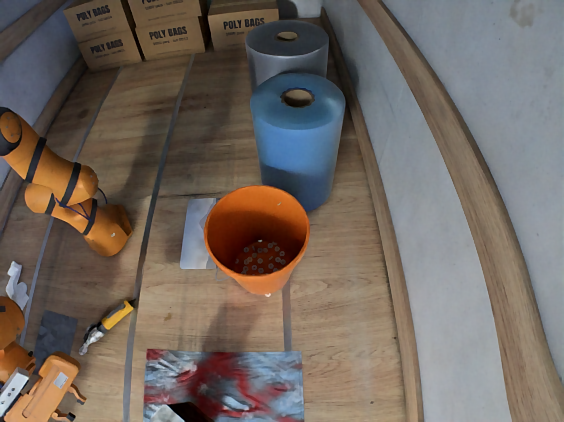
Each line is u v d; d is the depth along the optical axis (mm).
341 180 1147
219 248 831
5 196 1124
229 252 922
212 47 1737
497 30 332
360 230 1033
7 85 1100
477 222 441
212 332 877
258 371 811
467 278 497
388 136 905
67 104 1569
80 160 1295
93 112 1486
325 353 830
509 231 362
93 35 1496
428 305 664
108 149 1315
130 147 1309
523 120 322
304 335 861
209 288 952
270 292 906
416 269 741
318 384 784
